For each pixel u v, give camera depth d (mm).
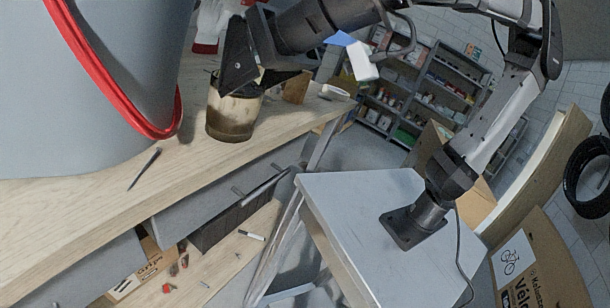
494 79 2154
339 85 2448
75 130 126
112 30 107
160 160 221
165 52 181
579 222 669
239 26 200
